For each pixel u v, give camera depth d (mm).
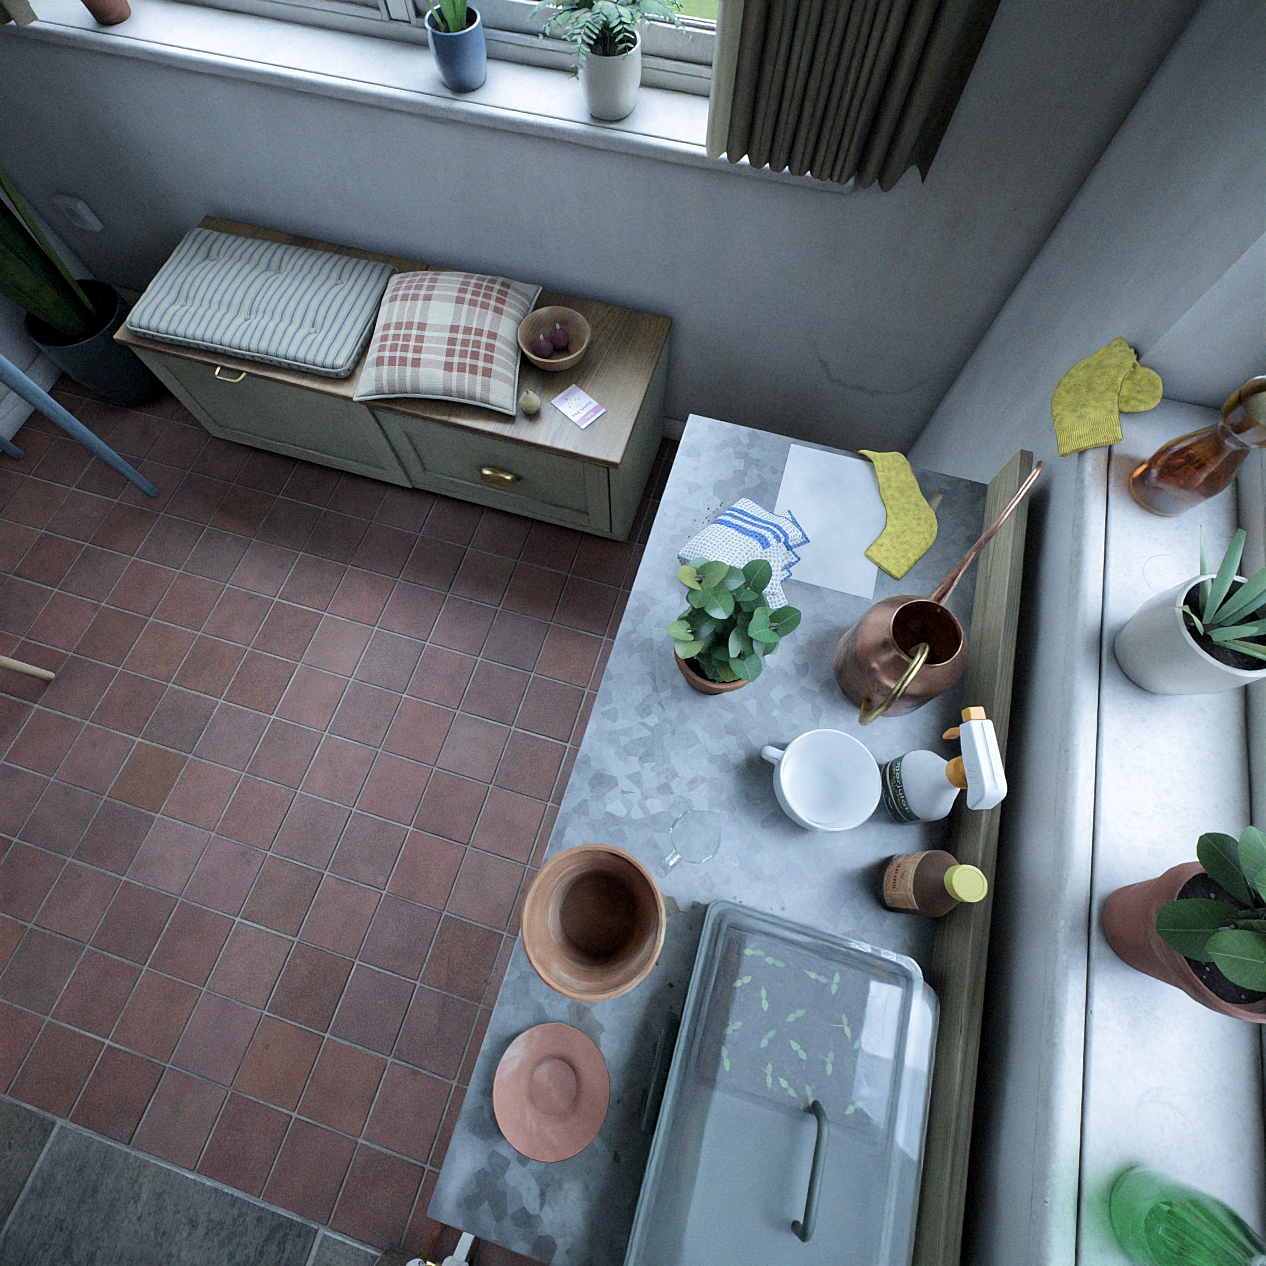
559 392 1496
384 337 1449
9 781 1641
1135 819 625
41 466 1987
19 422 2036
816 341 1542
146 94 1469
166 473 1975
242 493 1946
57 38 1378
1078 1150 533
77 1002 1460
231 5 1378
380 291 1563
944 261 1282
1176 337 739
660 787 837
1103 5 899
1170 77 895
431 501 1930
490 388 1435
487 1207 681
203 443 2014
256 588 1831
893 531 960
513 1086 707
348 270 1581
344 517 1913
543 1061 724
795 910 782
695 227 1371
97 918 1523
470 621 1789
